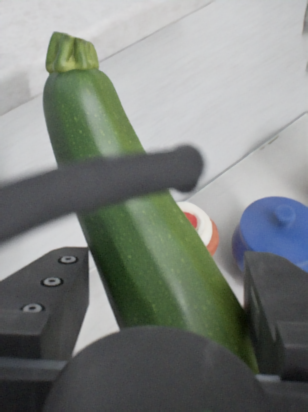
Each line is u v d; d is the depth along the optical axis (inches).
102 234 8.68
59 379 5.16
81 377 4.76
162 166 2.40
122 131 9.16
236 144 26.50
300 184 26.03
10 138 16.52
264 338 6.80
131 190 2.24
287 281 7.70
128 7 14.14
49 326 6.27
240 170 26.85
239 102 24.46
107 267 8.65
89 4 14.33
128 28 14.25
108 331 21.49
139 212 8.57
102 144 8.93
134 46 17.91
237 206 25.35
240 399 4.49
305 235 20.68
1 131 16.13
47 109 9.41
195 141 23.80
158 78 19.67
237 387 4.64
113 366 4.67
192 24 19.26
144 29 14.67
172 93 20.74
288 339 5.68
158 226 8.50
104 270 8.70
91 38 13.60
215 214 25.10
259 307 7.21
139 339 5.02
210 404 4.21
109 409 4.10
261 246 20.61
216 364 4.81
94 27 13.64
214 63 21.49
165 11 14.83
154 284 8.16
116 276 8.49
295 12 23.40
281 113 27.91
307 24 24.65
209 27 20.01
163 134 21.86
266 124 27.46
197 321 7.91
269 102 26.37
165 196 8.98
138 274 8.26
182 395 4.22
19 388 5.47
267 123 27.48
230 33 21.09
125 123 9.38
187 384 4.37
